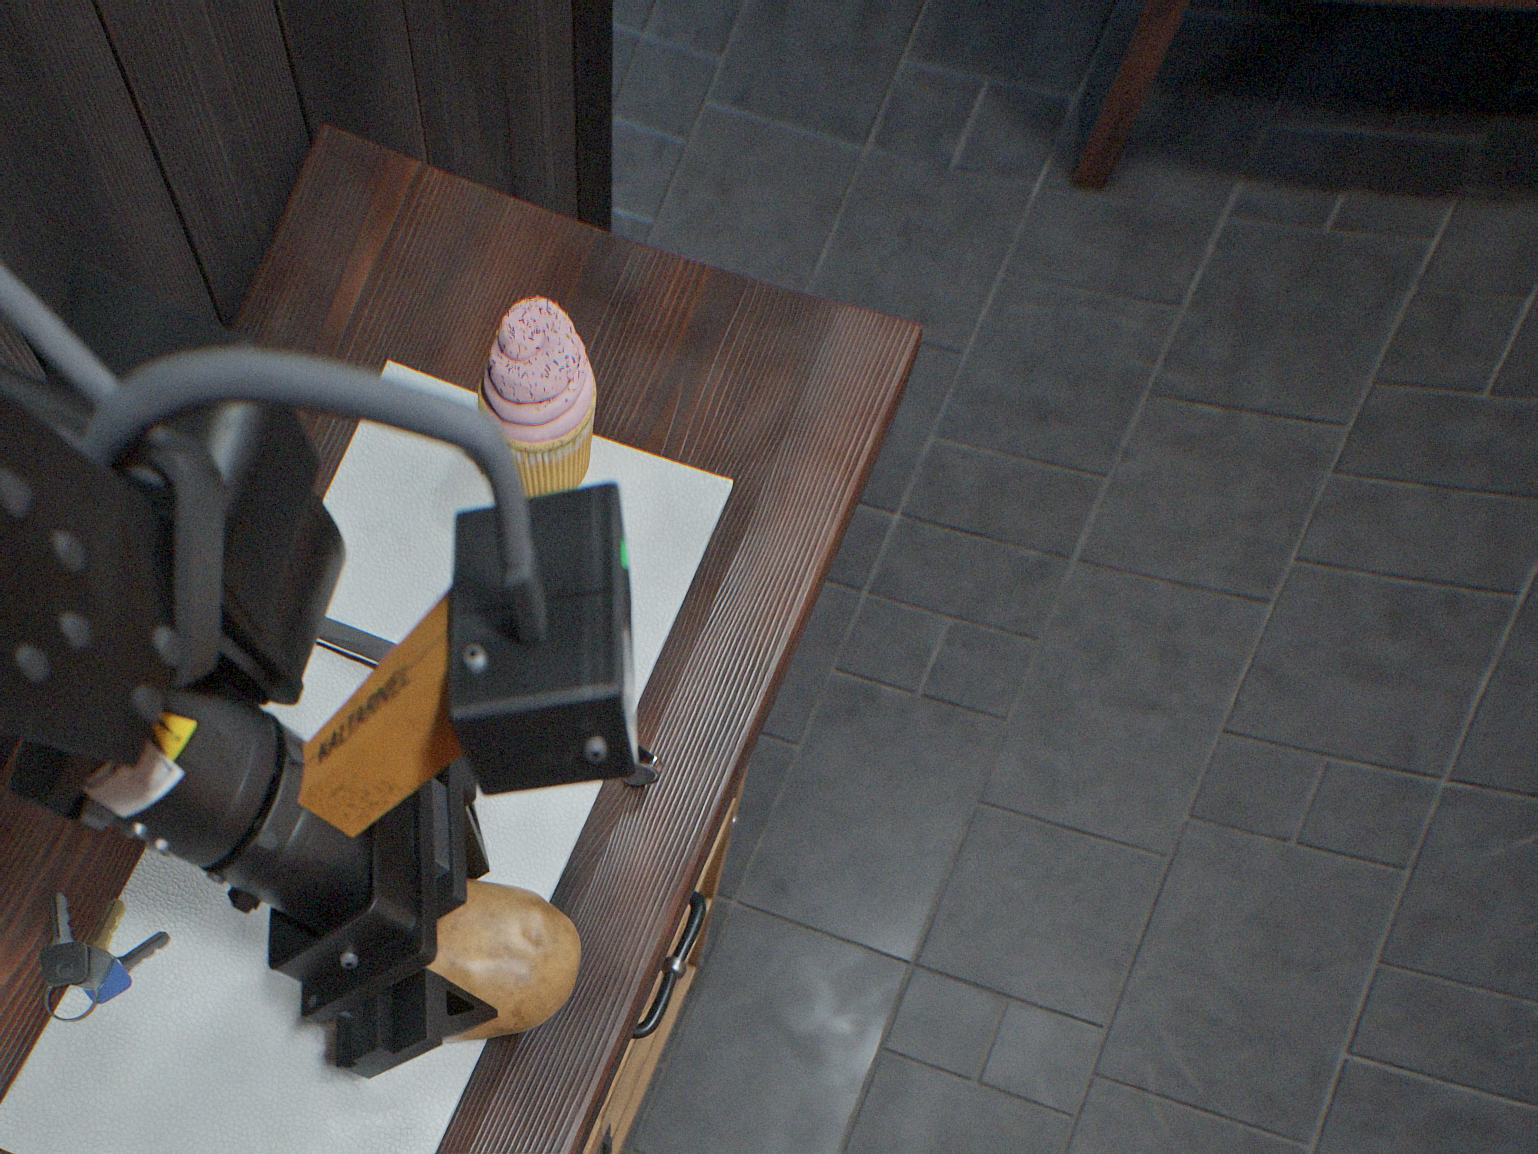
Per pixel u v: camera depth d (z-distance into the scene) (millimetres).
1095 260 1579
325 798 281
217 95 492
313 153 543
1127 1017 1324
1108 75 1638
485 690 220
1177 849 1373
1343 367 1513
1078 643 1450
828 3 1698
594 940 444
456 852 332
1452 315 1517
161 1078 433
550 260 524
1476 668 1405
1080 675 1439
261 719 277
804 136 1657
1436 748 1384
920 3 1686
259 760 272
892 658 1463
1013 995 1339
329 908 313
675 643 475
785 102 1671
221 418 227
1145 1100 1299
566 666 217
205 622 227
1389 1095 1285
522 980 380
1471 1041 1296
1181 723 1414
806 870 1396
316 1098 428
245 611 250
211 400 184
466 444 181
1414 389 1502
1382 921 1336
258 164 524
